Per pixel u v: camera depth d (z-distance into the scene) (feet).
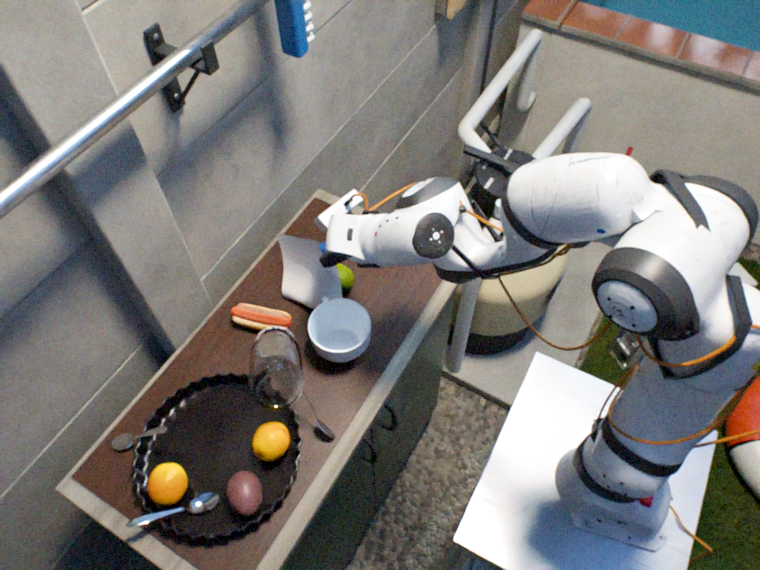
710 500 6.246
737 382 2.252
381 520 6.233
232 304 4.180
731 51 6.953
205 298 4.154
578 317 7.400
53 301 3.158
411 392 4.879
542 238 2.481
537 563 3.561
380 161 6.259
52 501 3.854
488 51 6.953
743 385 2.326
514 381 6.923
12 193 2.345
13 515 3.585
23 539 3.761
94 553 4.563
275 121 4.257
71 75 2.522
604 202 2.157
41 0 2.278
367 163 5.985
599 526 3.645
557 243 2.507
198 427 3.670
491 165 5.614
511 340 7.097
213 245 4.232
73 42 2.466
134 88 2.679
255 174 4.318
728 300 2.129
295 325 4.076
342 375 3.858
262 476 3.494
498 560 3.573
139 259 3.384
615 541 3.624
